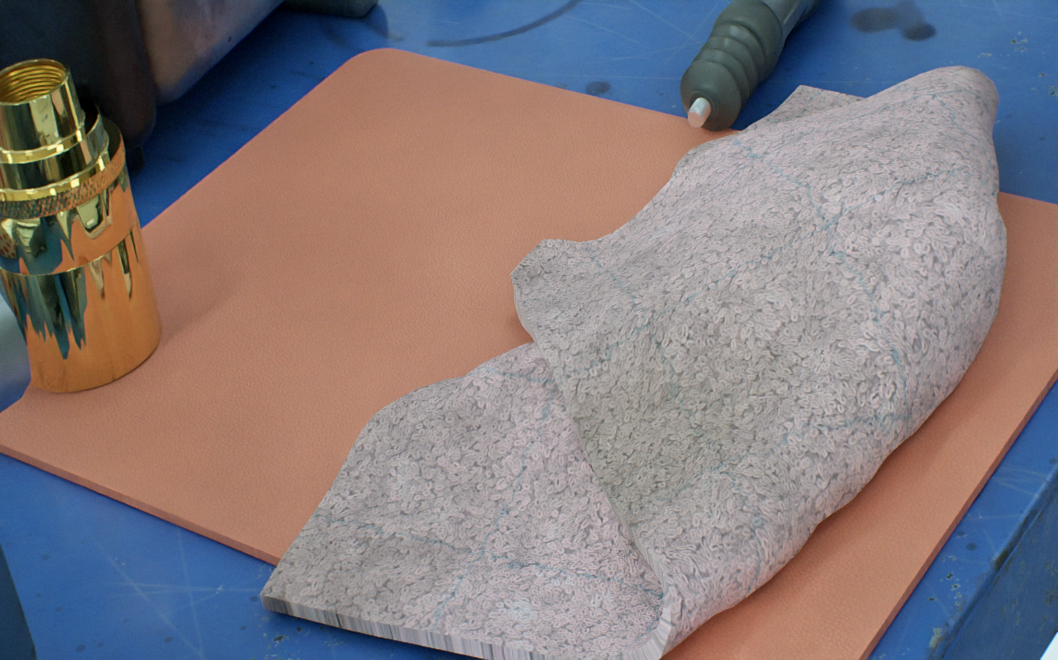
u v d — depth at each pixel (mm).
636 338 533
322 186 666
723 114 649
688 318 531
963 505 511
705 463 501
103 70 660
